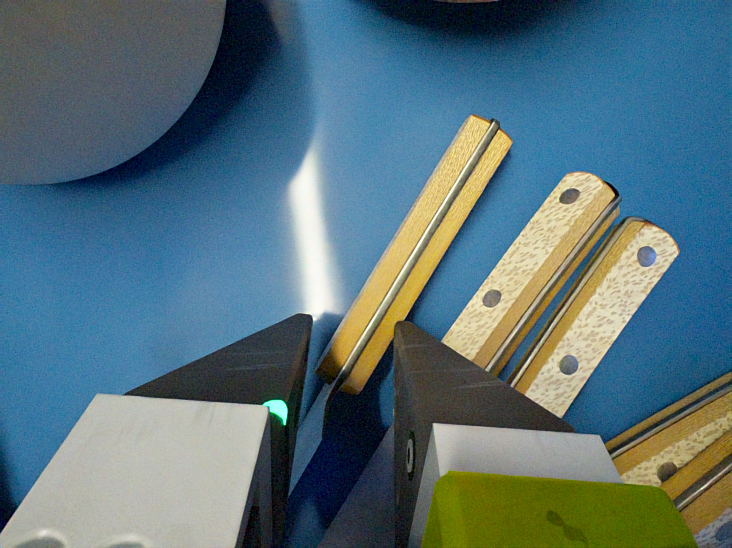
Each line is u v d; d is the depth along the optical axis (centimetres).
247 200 15.3
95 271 15.6
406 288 13.4
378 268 13.4
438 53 15.0
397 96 15.1
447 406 8.5
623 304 12.7
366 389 14.7
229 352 10.1
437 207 13.3
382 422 14.6
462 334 13.1
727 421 12.2
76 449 5.7
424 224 13.3
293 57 15.4
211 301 15.2
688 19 14.4
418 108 15.0
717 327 13.9
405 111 15.0
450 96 14.9
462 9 15.0
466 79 14.9
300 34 15.5
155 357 15.3
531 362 13.2
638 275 12.7
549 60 14.7
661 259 12.7
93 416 6.2
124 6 9.6
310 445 11.4
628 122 14.4
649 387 13.9
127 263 15.6
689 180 14.1
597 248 14.3
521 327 12.8
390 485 12.9
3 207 16.1
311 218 15.1
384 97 15.1
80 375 15.5
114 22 9.6
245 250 15.2
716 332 13.9
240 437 6.1
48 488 5.3
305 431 13.1
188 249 15.4
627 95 14.4
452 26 15.0
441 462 6.1
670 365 13.9
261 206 15.3
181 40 11.5
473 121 13.3
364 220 14.9
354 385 13.3
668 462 12.2
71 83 9.8
